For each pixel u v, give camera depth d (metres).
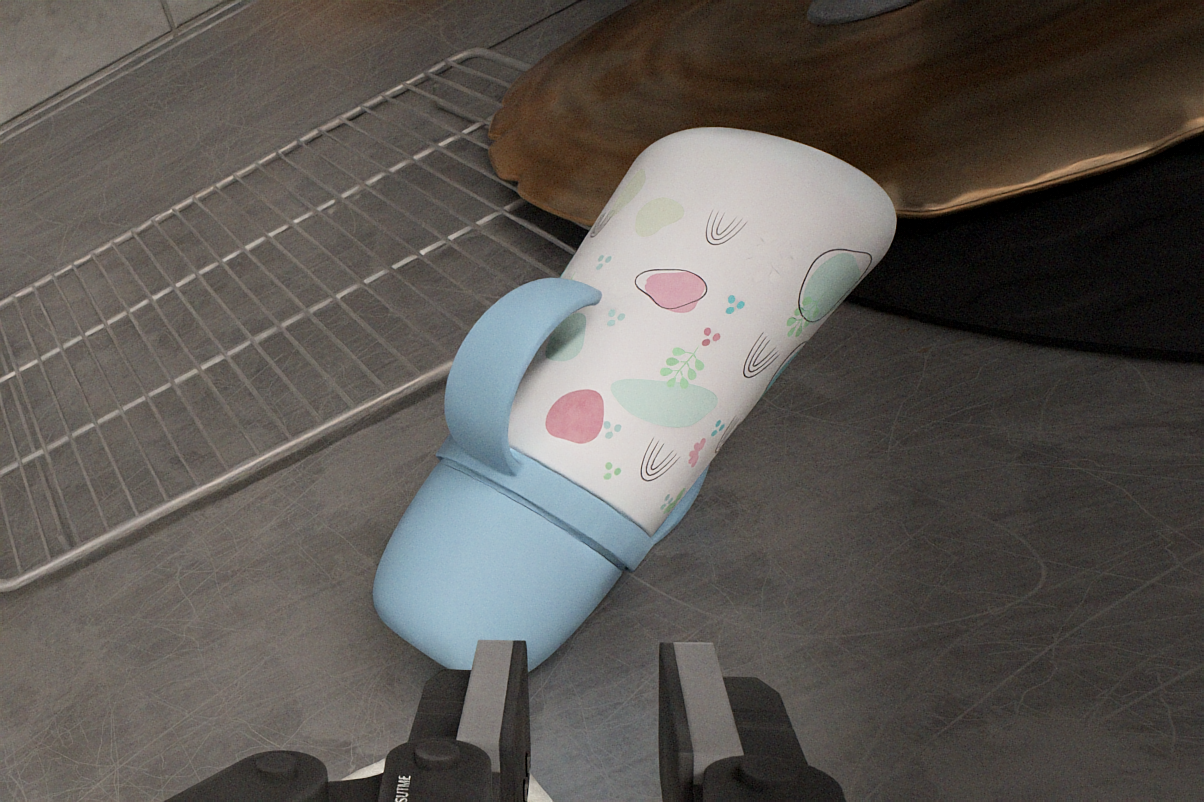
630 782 0.297
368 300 0.533
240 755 0.364
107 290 0.678
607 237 0.299
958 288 0.369
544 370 0.300
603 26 0.573
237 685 0.387
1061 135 0.379
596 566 0.298
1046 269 0.361
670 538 0.349
